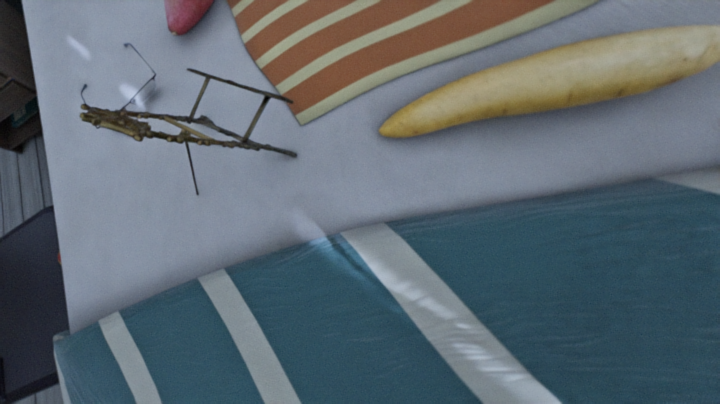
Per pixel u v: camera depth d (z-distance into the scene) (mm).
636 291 251
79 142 597
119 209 508
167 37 536
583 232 263
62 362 456
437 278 290
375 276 311
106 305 480
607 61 264
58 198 594
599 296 256
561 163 291
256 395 351
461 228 291
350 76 372
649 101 284
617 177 280
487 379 280
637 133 282
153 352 409
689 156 272
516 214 282
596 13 306
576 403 264
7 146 1510
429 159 325
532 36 317
